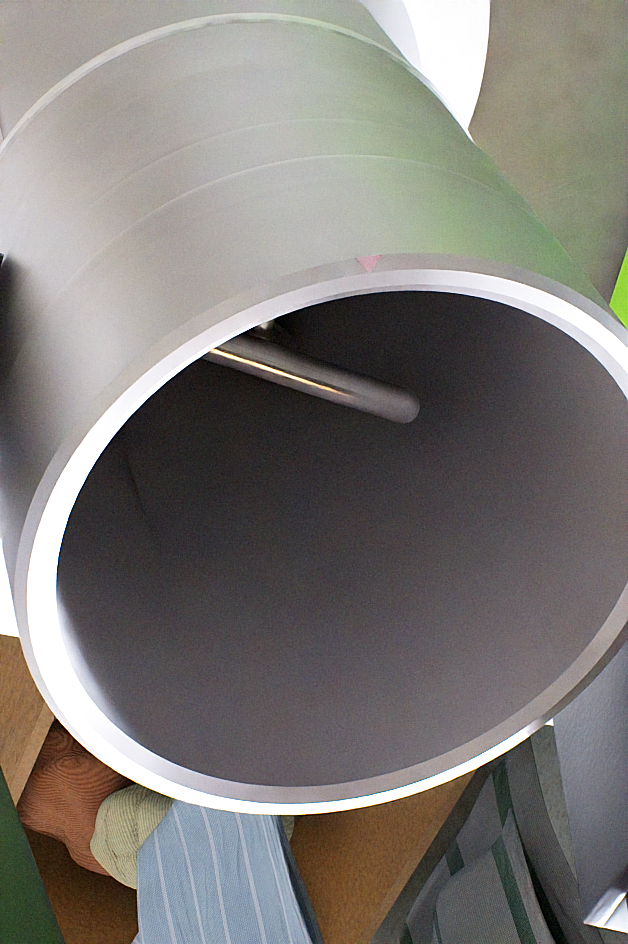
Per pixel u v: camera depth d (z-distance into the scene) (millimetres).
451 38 216
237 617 157
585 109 235
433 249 115
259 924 880
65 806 1347
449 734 143
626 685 139
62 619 132
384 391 154
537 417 153
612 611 138
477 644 149
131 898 1439
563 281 119
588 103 234
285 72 141
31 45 160
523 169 238
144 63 145
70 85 148
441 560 157
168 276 118
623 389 125
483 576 153
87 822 1346
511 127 234
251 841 907
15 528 121
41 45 158
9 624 260
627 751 135
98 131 140
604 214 245
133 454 175
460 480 161
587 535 143
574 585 143
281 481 174
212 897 917
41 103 149
